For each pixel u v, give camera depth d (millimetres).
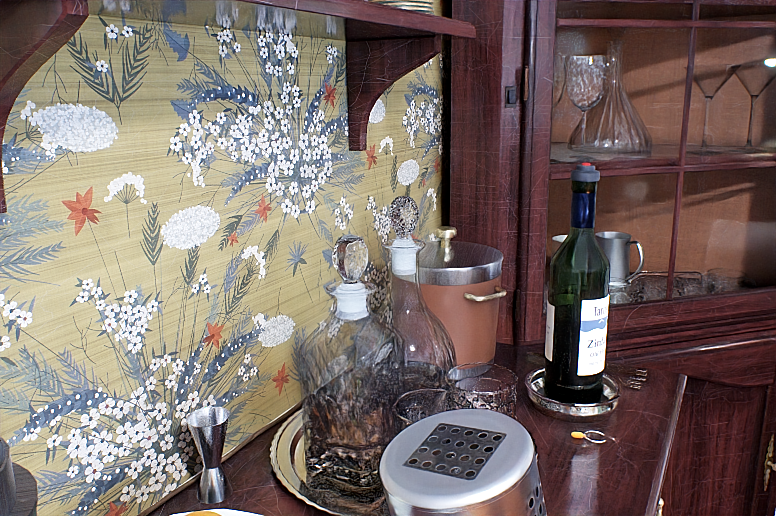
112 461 680
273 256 882
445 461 496
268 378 900
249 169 821
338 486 715
